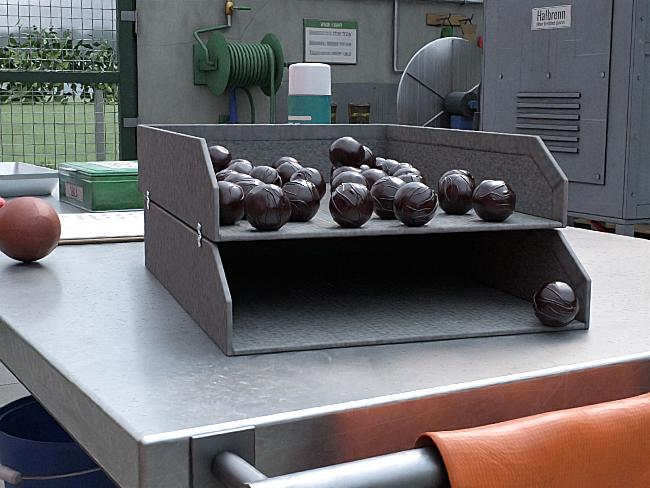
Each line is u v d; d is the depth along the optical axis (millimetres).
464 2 5919
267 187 630
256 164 960
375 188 698
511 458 472
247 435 475
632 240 1087
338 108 5640
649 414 517
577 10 2730
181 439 462
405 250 960
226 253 928
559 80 2808
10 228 889
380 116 5783
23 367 649
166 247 789
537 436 481
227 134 946
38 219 892
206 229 637
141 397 515
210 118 5272
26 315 702
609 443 502
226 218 656
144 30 5036
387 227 659
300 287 788
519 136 744
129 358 590
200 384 538
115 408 497
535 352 610
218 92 5033
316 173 776
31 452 1387
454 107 3664
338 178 739
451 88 3735
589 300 669
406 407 523
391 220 696
